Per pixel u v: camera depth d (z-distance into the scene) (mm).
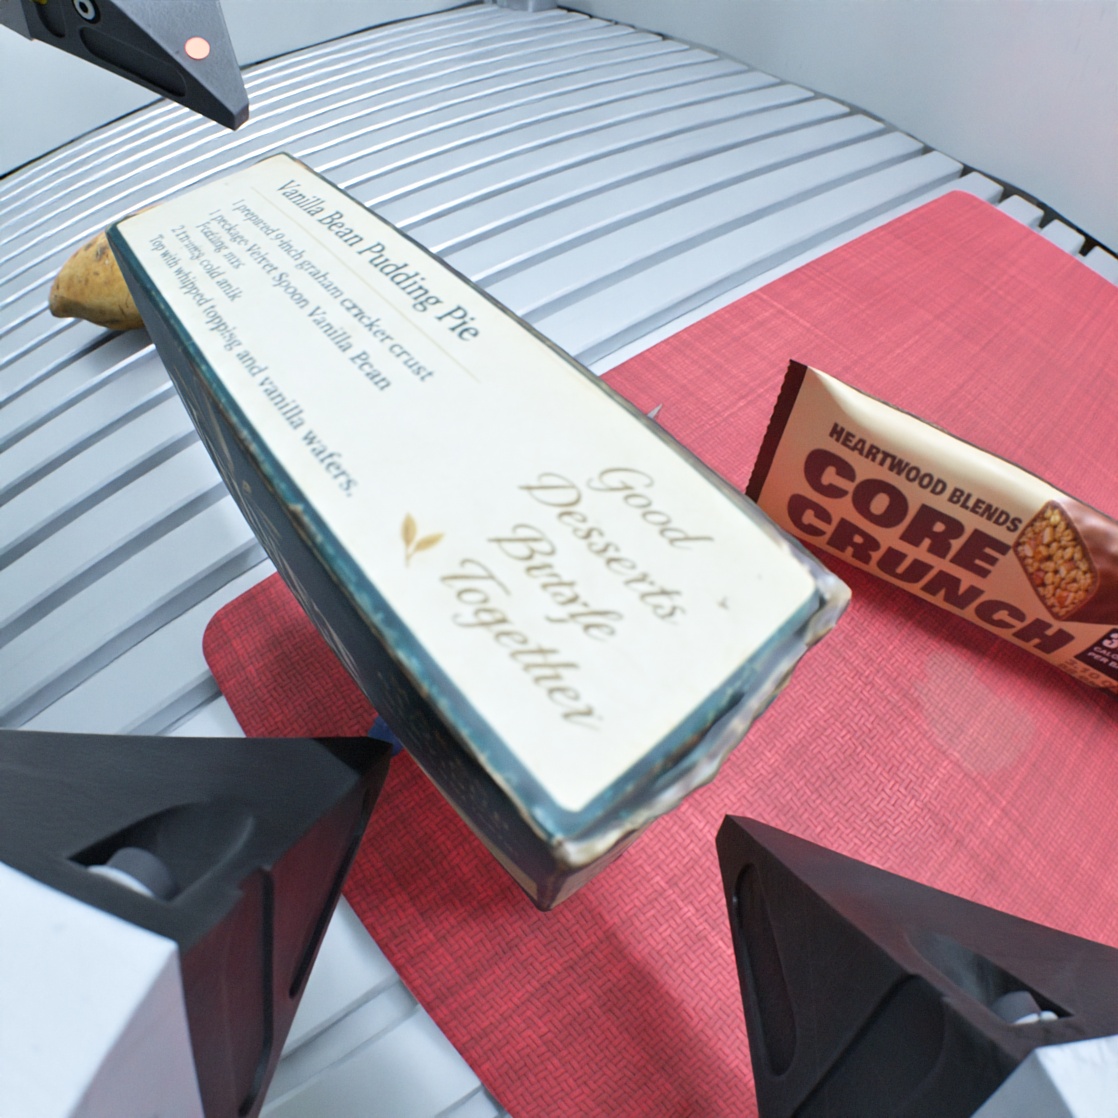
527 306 264
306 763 70
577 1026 128
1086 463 219
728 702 50
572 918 142
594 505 58
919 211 322
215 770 58
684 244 299
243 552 201
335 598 56
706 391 234
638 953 137
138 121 437
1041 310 276
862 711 169
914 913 57
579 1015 129
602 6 527
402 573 53
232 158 364
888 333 257
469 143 363
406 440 61
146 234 80
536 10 547
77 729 165
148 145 396
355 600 52
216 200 85
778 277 279
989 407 234
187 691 175
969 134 357
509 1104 118
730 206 314
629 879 147
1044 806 150
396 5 537
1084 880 138
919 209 324
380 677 59
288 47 501
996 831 148
